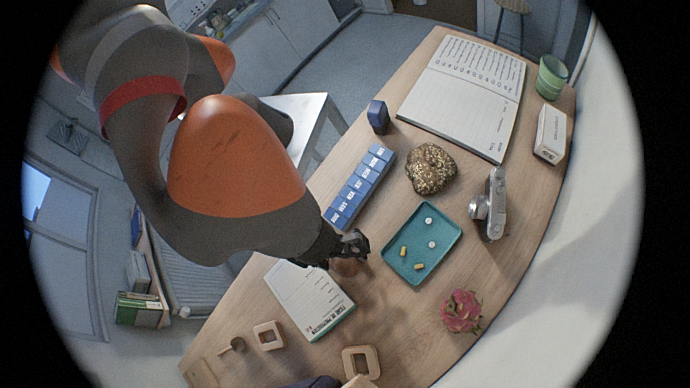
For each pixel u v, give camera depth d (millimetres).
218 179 151
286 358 439
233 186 158
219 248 180
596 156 176
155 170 188
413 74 571
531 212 337
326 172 573
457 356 305
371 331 398
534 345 136
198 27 1428
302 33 1903
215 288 1230
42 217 358
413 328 368
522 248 326
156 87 142
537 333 148
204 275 1259
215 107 150
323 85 1986
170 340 687
